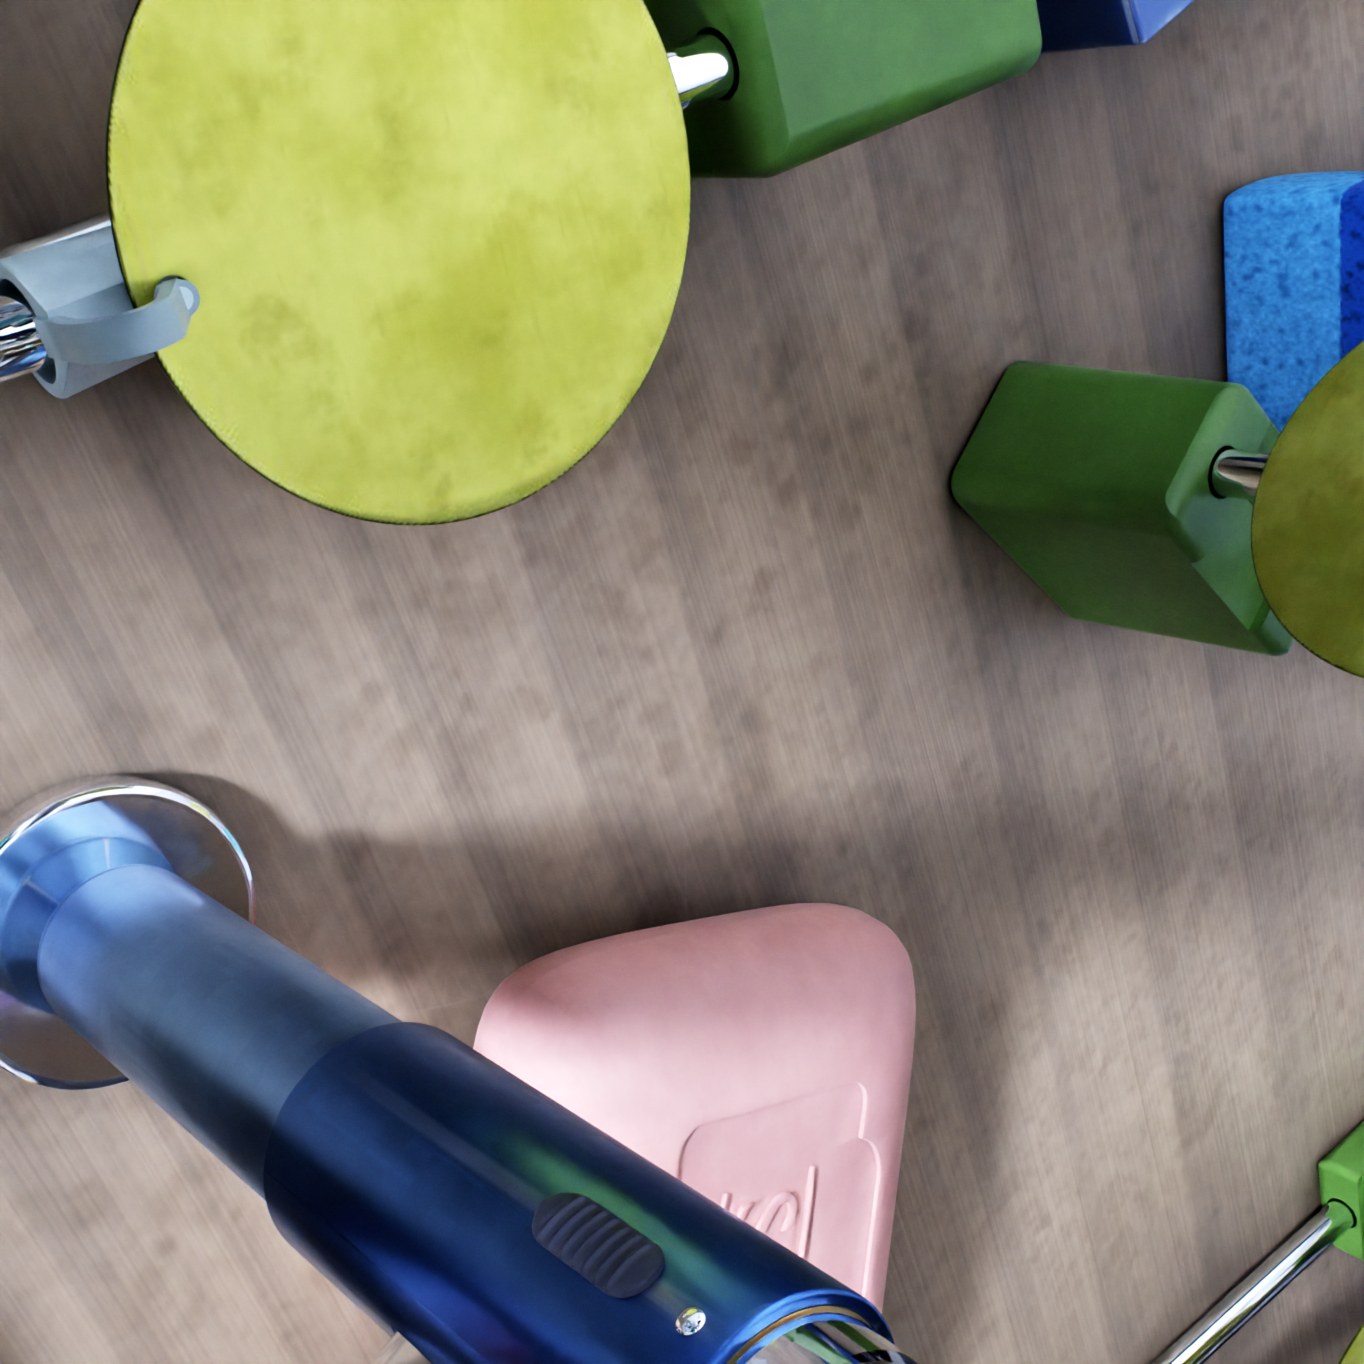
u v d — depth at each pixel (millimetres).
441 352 149
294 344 141
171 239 133
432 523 152
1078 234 257
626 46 154
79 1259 191
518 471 156
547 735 215
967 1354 298
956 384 248
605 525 214
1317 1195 364
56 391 139
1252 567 239
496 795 213
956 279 243
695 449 221
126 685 180
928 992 271
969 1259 293
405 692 201
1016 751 273
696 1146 207
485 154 147
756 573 231
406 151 143
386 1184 123
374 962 206
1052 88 247
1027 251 251
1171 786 301
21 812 174
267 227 137
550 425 157
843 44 169
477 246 149
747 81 166
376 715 200
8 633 172
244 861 188
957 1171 286
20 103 162
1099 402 238
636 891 230
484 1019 207
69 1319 191
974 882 273
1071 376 243
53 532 173
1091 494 232
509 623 209
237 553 185
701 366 219
